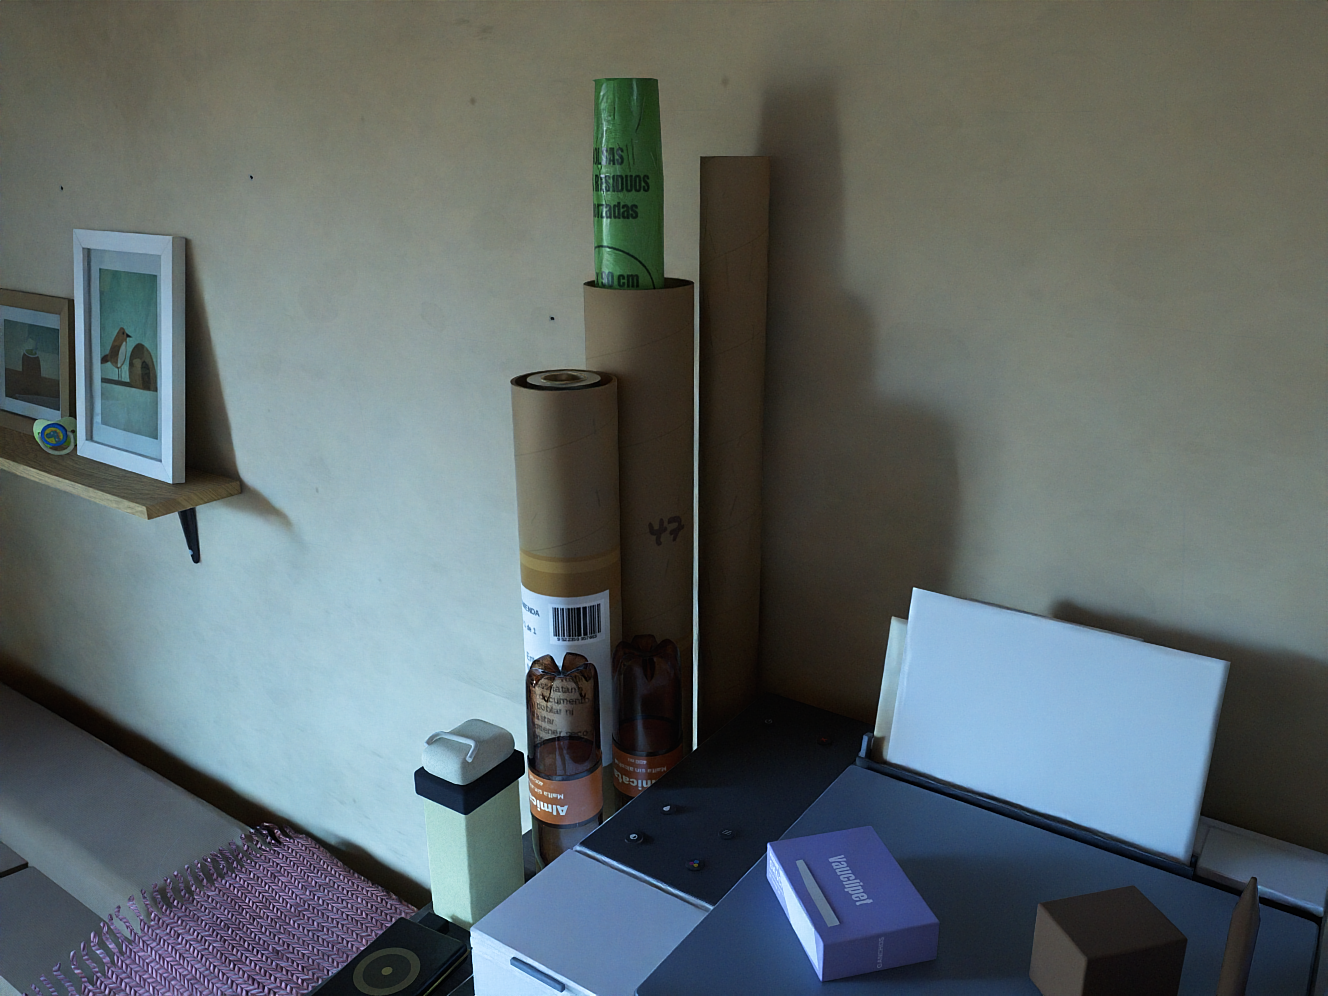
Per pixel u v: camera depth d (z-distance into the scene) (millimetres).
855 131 784
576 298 981
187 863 1410
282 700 1476
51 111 1424
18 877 1486
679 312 800
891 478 842
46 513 1761
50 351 1554
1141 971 542
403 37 1021
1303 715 711
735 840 722
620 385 807
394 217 1093
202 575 1515
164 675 1666
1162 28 654
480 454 1111
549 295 999
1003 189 734
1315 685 701
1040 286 736
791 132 814
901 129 764
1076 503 761
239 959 1231
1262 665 717
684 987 580
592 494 773
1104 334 720
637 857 705
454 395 1110
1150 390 713
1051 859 682
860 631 896
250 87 1171
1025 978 585
